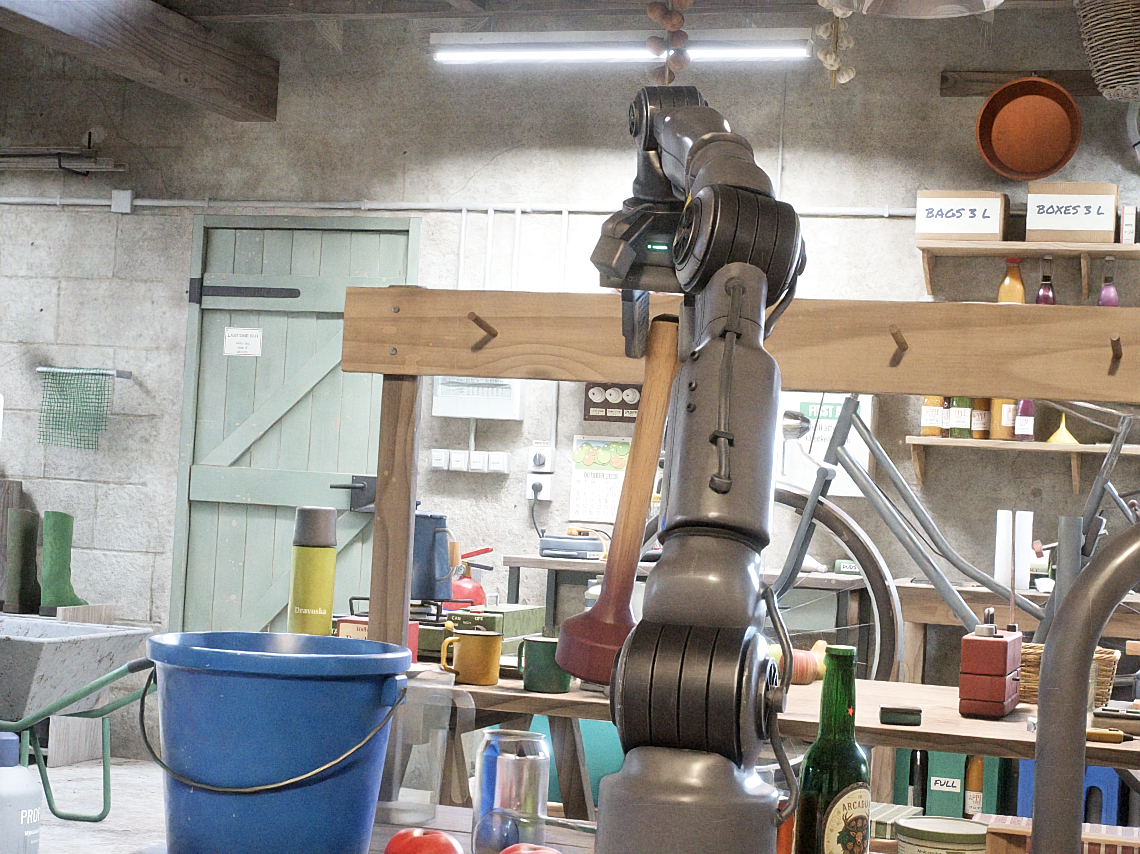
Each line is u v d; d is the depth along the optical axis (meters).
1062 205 6.371
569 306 2.090
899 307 1.988
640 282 1.614
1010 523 6.208
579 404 7.063
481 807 1.825
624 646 1.176
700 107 1.481
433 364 2.133
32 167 7.675
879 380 1.991
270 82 7.408
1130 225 6.321
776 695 1.170
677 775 1.146
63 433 7.529
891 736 3.025
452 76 7.262
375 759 1.740
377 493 2.166
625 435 7.008
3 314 7.608
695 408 1.229
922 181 6.740
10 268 7.775
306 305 7.394
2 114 7.817
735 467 1.206
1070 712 1.082
